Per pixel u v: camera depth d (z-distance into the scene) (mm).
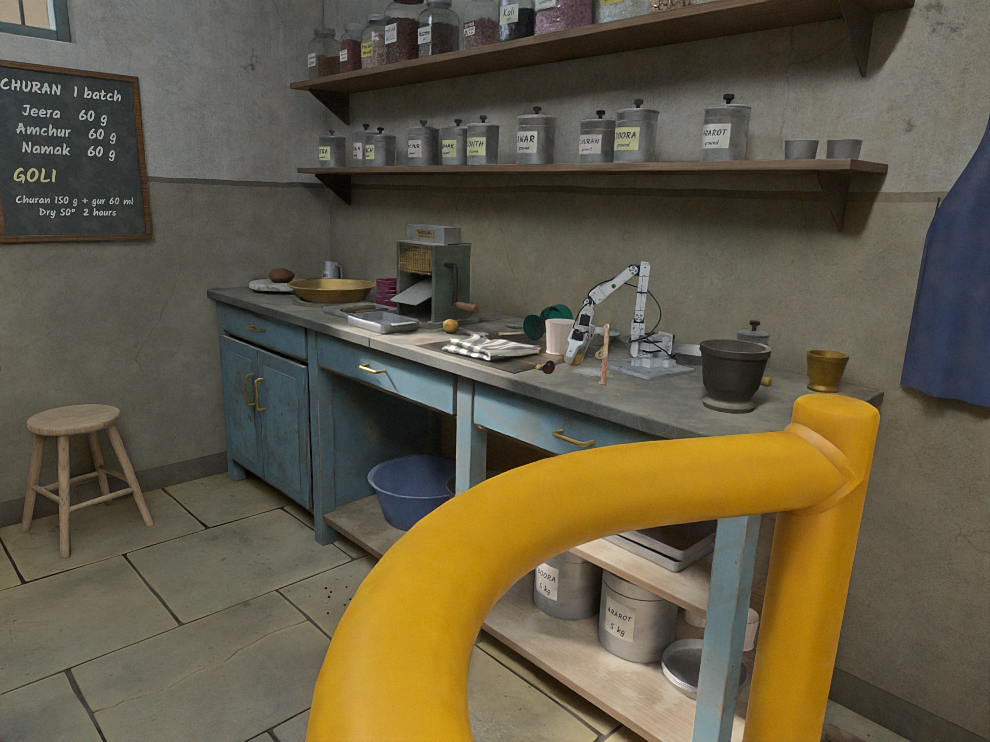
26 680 1828
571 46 1952
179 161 2801
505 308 2523
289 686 1835
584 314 1743
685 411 1423
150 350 2868
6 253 2468
